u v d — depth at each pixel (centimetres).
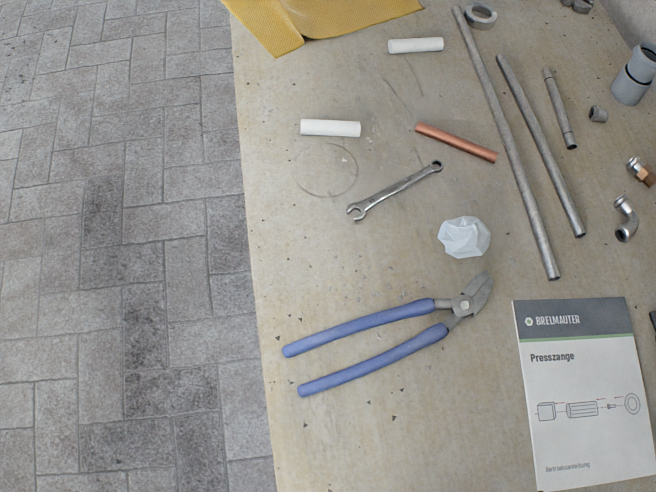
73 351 133.7
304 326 57.0
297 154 66.3
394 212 63.4
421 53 75.2
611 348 57.0
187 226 150.9
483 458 51.8
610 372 55.7
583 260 62.0
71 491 118.6
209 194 155.7
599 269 61.6
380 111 69.9
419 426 53.0
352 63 73.5
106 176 156.9
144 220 151.1
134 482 120.9
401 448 52.0
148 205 153.3
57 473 120.1
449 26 78.2
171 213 152.5
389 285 59.4
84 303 139.5
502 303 59.2
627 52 79.3
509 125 70.3
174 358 134.7
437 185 65.4
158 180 157.0
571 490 50.5
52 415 126.2
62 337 135.1
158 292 142.1
